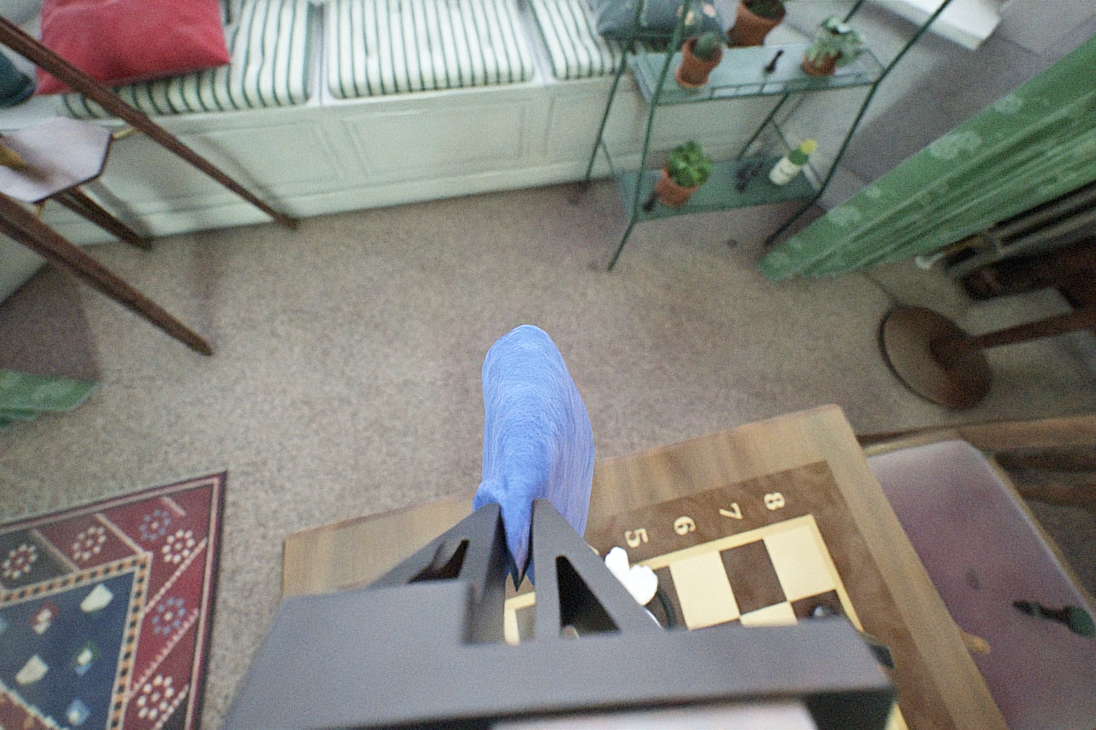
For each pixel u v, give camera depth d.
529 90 1.086
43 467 0.993
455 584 0.069
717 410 1.166
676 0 1.009
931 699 0.376
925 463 0.720
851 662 0.057
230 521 0.970
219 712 0.839
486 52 1.025
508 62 1.025
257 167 1.122
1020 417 1.226
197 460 1.018
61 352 1.104
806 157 1.071
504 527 0.106
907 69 1.122
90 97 0.728
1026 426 0.680
